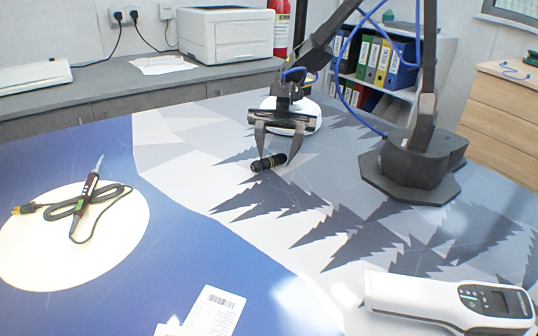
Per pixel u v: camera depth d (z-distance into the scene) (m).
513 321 0.268
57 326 0.323
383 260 0.419
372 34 1.971
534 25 1.274
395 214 0.504
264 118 0.627
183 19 1.360
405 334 0.323
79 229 0.462
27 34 1.209
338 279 0.392
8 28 1.154
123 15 1.349
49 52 1.297
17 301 0.345
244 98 0.983
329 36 0.557
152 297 0.365
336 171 0.616
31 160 0.638
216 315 0.347
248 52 1.350
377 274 0.332
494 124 1.081
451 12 1.651
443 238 0.453
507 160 1.070
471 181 0.589
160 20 1.501
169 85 1.108
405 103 2.107
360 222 0.487
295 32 1.020
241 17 1.250
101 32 1.380
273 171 0.613
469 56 1.646
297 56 0.629
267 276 0.396
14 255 0.409
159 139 0.728
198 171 0.610
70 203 0.506
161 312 0.348
